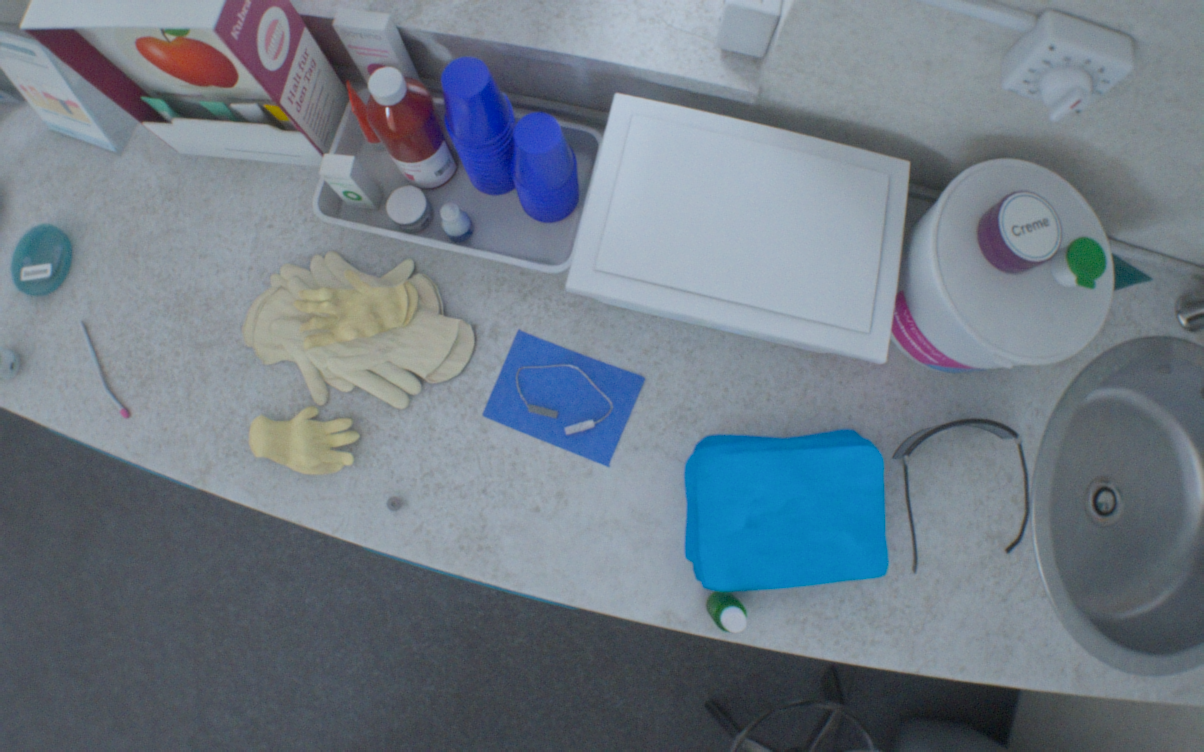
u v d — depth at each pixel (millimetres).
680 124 695
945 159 713
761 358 760
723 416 748
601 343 774
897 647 675
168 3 553
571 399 761
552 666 1474
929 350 681
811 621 689
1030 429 720
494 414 762
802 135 688
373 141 811
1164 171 588
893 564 697
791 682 1431
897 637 678
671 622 699
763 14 609
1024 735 1256
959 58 548
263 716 1471
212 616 1534
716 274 656
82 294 827
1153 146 559
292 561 1558
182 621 1533
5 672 1512
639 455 743
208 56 669
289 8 662
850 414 739
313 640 1512
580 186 816
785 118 734
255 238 828
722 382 756
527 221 810
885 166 675
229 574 1557
